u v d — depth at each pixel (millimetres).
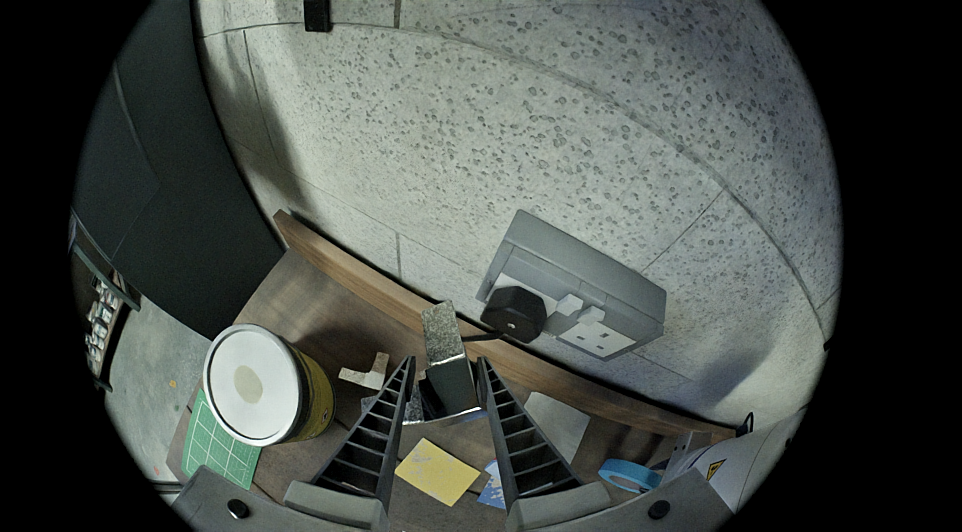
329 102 224
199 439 261
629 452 370
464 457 365
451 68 156
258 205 586
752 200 101
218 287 528
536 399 427
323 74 201
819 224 56
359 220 361
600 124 138
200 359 1004
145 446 446
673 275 181
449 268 338
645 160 137
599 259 198
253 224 587
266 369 263
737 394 227
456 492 327
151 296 312
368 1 133
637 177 148
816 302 73
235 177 474
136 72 124
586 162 161
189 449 235
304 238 424
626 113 126
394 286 405
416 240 328
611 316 184
